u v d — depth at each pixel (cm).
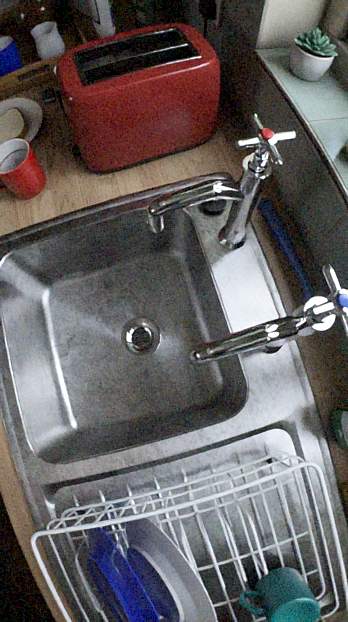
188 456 47.3
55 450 51.5
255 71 47.2
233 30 47.3
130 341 68.0
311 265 53.2
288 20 38.4
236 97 58.7
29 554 42.6
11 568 116.1
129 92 41.2
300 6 35.6
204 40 42.5
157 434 50.9
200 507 45.4
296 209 52.4
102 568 30.8
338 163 38.3
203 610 26.3
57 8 62.4
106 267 71.1
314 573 42.0
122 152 52.8
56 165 58.7
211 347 33.3
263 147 30.4
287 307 52.1
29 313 62.6
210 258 53.8
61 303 69.9
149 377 66.3
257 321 51.4
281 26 39.5
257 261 53.6
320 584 41.3
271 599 33.8
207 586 42.0
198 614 26.7
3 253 54.3
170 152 57.3
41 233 55.1
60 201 56.8
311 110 40.5
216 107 51.3
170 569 29.4
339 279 45.6
